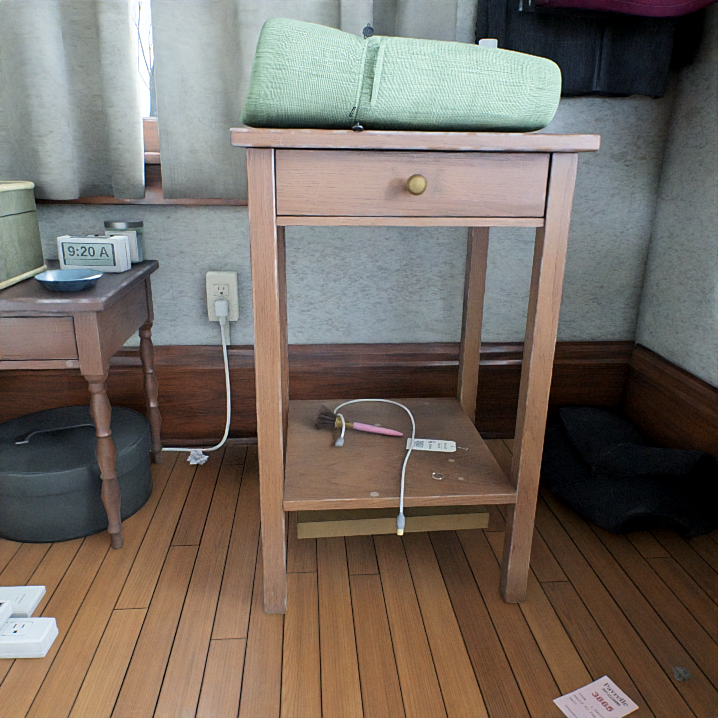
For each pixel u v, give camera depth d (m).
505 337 1.621
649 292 1.576
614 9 1.113
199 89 1.278
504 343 1.618
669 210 1.486
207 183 1.335
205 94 1.284
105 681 0.894
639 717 0.850
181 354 1.547
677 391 1.430
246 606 1.045
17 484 1.155
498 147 0.796
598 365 1.643
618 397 1.682
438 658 0.943
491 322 1.604
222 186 1.338
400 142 0.784
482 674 0.915
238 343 1.565
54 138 1.187
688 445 1.392
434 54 0.751
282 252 1.212
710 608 1.059
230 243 1.485
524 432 0.959
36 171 1.221
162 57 1.216
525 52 1.310
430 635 0.988
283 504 0.959
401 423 1.241
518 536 1.019
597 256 1.572
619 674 0.920
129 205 1.438
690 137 1.404
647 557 1.191
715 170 1.320
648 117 1.475
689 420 1.387
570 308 1.611
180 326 1.539
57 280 1.026
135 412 1.429
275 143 0.772
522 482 0.987
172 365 1.549
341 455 1.104
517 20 1.298
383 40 0.747
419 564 1.159
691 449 1.381
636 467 1.255
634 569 1.155
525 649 0.963
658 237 1.534
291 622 1.011
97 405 1.090
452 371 1.617
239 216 1.467
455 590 1.091
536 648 0.965
